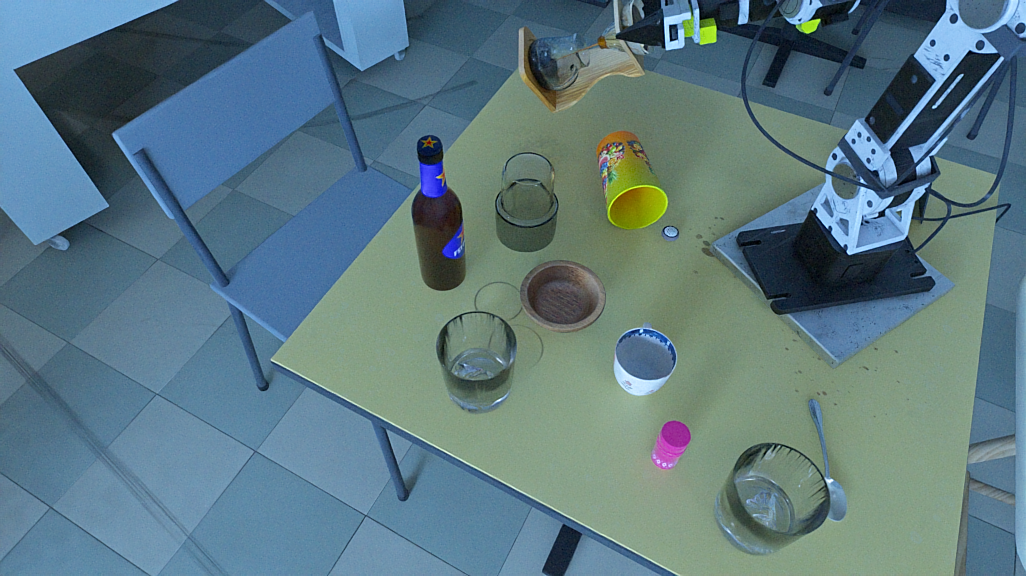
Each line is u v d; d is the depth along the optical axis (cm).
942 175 96.6
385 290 84.7
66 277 179.7
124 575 134.3
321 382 76.9
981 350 164.5
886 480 69.6
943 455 71.2
